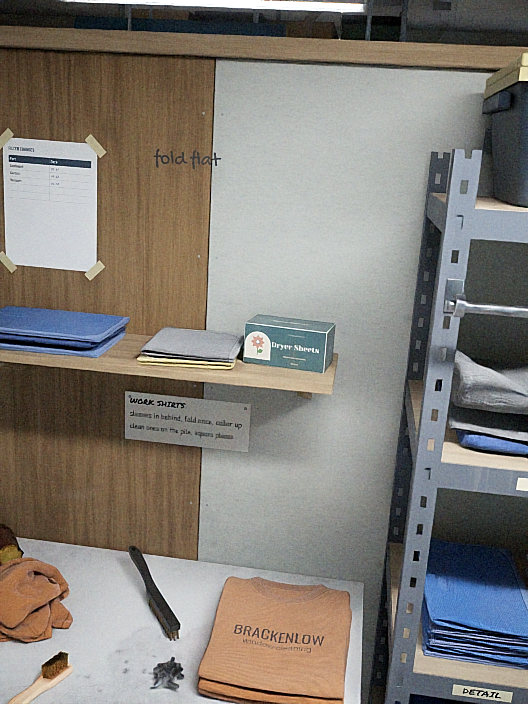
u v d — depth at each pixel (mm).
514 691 1236
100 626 1508
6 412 1747
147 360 1416
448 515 1654
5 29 1485
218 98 1485
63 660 1353
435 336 1093
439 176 1464
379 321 1559
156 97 1503
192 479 1723
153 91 1500
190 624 1532
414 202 1484
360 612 1607
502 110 1215
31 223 1609
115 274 1616
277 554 1743
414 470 1169
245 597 1549
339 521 1697
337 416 1630
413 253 1511
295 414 1643
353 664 1441
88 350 1466
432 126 1441
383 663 1768
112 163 1552
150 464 1728
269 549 1743
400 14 4903
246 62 1459
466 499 1638
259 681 1307
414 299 1523
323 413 1632
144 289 1616
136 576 1690
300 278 1559
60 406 1722
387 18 4172
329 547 1719
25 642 1447
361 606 1629
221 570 1735
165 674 1355
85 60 1503
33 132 1558
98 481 1761
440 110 1431
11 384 1725
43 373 1706
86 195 1577
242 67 1463
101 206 1580
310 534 1717
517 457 1182
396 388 1593
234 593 1556
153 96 1503
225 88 1478
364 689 1808
